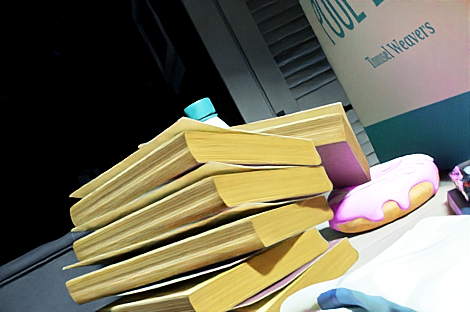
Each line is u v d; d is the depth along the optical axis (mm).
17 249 4166
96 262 411
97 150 4302
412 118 535
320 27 596
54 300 1425
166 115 4434
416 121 530
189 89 3078
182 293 309
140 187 353
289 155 360
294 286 332
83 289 387
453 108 461
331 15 527
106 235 385
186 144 308
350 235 463
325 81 2373
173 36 2755
